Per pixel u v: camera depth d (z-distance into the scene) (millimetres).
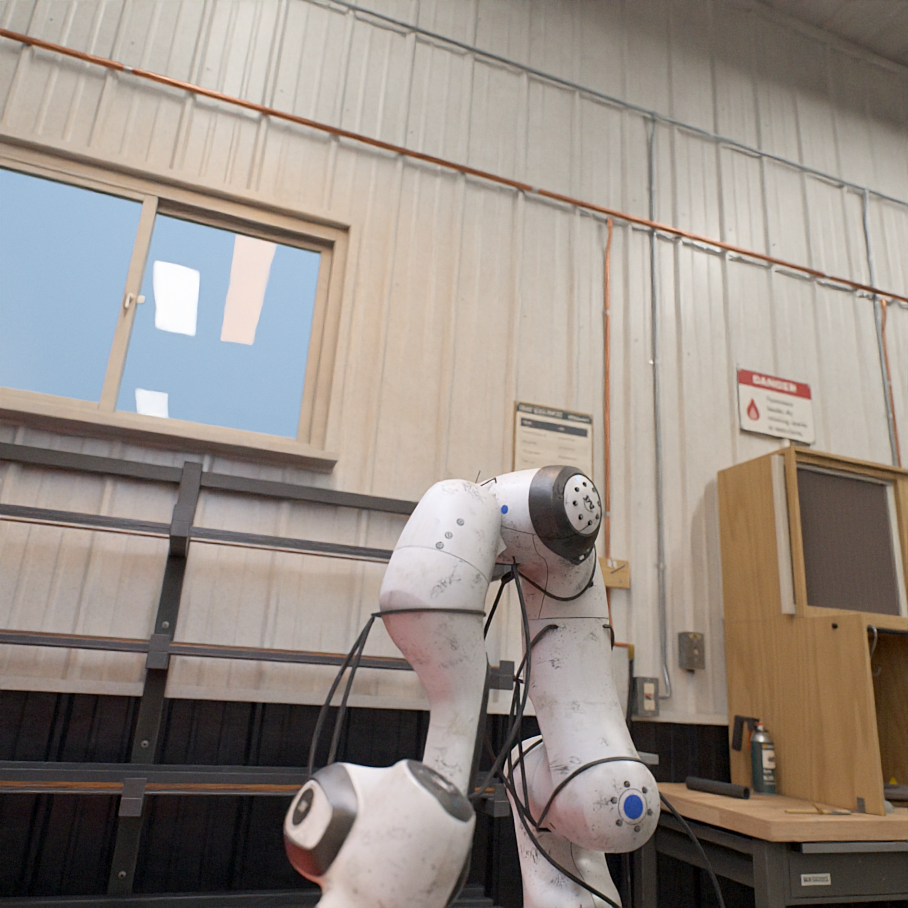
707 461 2662
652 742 2292
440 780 610
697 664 2352
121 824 1702
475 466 2329
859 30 3591
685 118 3101
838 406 2968
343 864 568
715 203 3029
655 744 2293
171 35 2350
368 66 2590
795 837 1677
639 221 2802
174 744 1834
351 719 1998
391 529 2177
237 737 1888
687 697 2379
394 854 549
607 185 2843
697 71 3207
